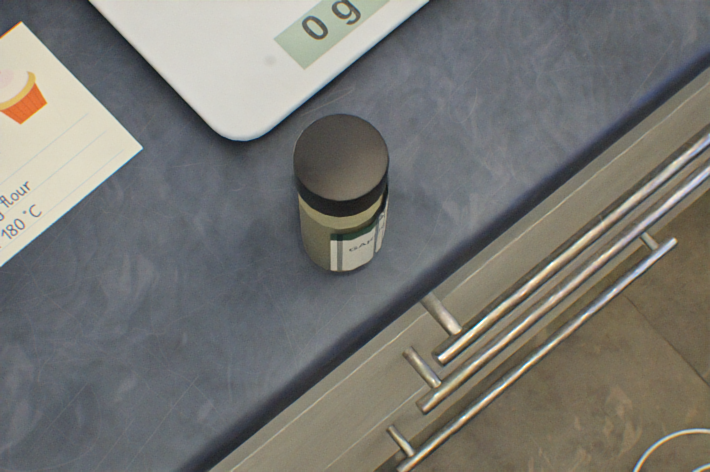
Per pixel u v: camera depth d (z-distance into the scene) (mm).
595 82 602
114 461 533
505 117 595
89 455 534
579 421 1456
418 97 599
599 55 608
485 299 877
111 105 597
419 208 577
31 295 561
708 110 908
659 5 619
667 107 772
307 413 739
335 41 589
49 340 553
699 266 1529
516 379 1090
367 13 595
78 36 611
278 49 588
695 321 1503
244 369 548
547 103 598
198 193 580
